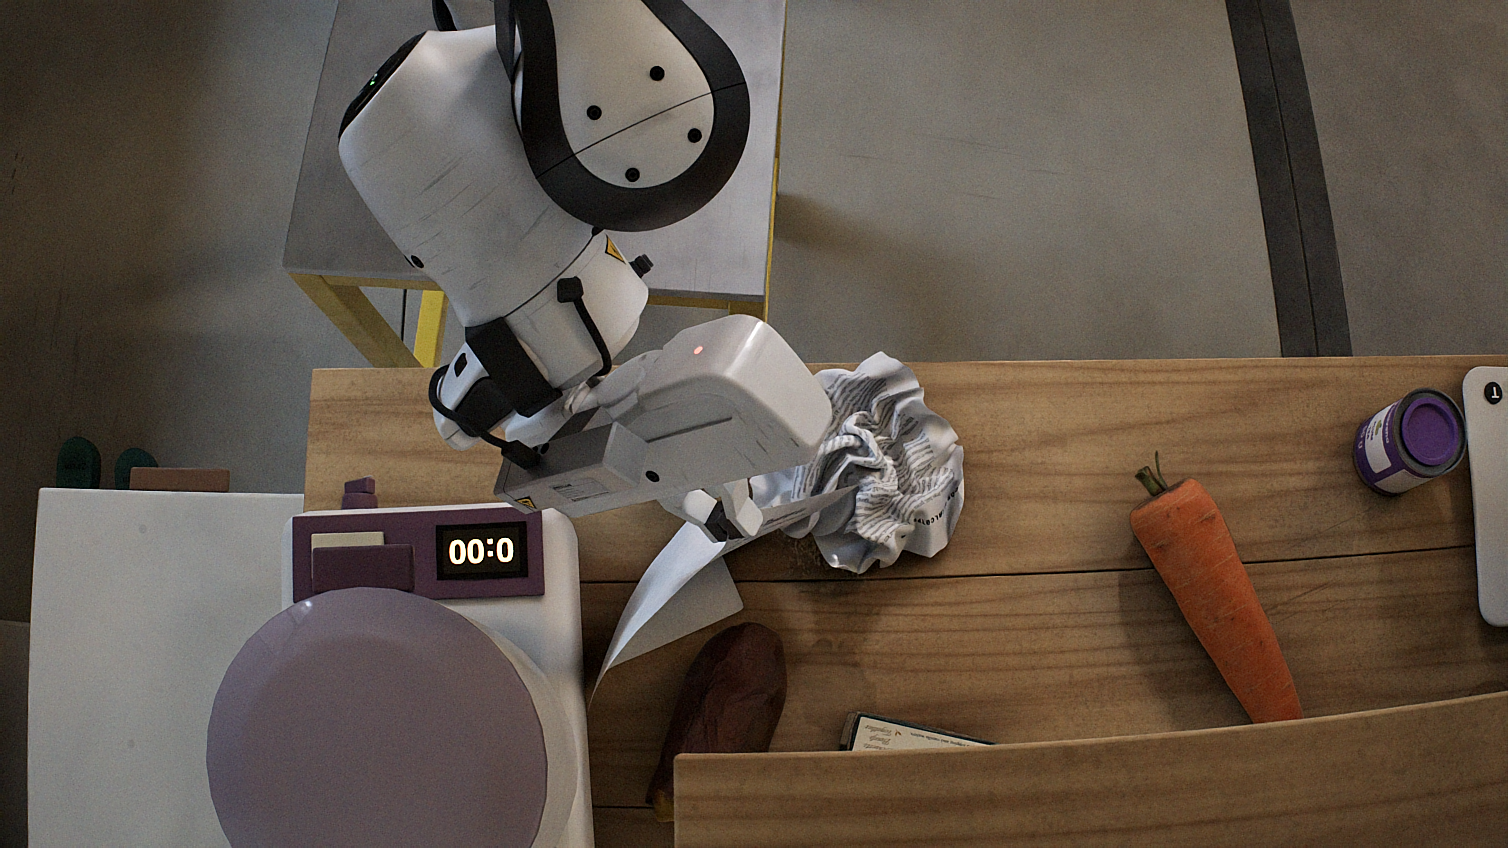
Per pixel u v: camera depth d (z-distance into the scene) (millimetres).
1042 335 1865
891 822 407
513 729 672
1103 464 944
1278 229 1920
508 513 836
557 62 538
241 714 663
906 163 1936
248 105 1944
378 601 692
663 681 894
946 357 1853
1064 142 1953
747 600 911
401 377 950
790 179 1924
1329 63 2011
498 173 623
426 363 1620
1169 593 918
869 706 892
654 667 896
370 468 930
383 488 926
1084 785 411
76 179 1905
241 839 649
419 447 936
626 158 545
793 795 409
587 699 889
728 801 408
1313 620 913
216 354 1829
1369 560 926
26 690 1487
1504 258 1923
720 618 904
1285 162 1953
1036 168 1939
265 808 647
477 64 624
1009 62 1989
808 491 905
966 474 940
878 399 932
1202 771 412
